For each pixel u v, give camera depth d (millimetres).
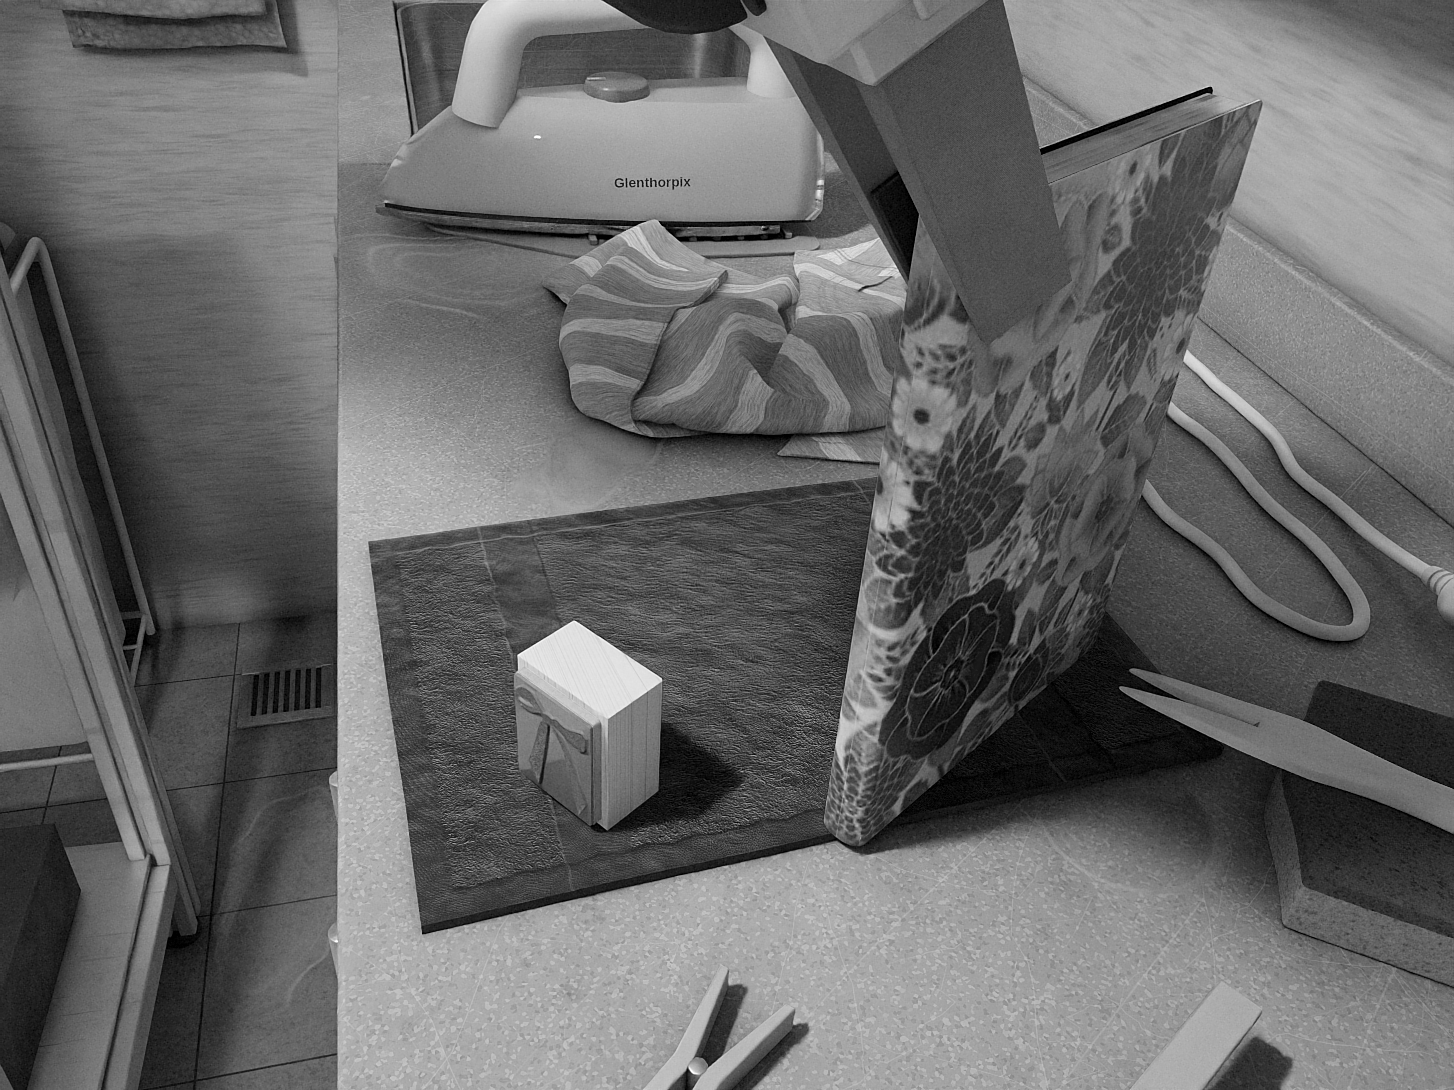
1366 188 631
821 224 839
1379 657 501
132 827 1213
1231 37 720
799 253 769
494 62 733
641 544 524
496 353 662
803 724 443
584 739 372
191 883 1319
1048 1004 362
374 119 955
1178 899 396
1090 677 473
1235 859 411
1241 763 447
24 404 935
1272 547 560
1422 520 587
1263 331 697
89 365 1490
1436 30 579
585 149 760
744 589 504
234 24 1287
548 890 378
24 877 1096
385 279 727
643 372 628
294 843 1455
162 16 1241
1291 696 479
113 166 1366
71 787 1502
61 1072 1058
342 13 1199
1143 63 805
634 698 376
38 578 1027
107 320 1464
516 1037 343
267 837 1460
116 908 1194
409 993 352
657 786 410
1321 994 371
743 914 381
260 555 1707
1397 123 607
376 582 493
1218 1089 343
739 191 781
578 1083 333
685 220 786
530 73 1323
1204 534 554
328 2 1323
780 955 370
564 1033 345
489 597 489
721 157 770
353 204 816
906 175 253
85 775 1518
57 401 1424
